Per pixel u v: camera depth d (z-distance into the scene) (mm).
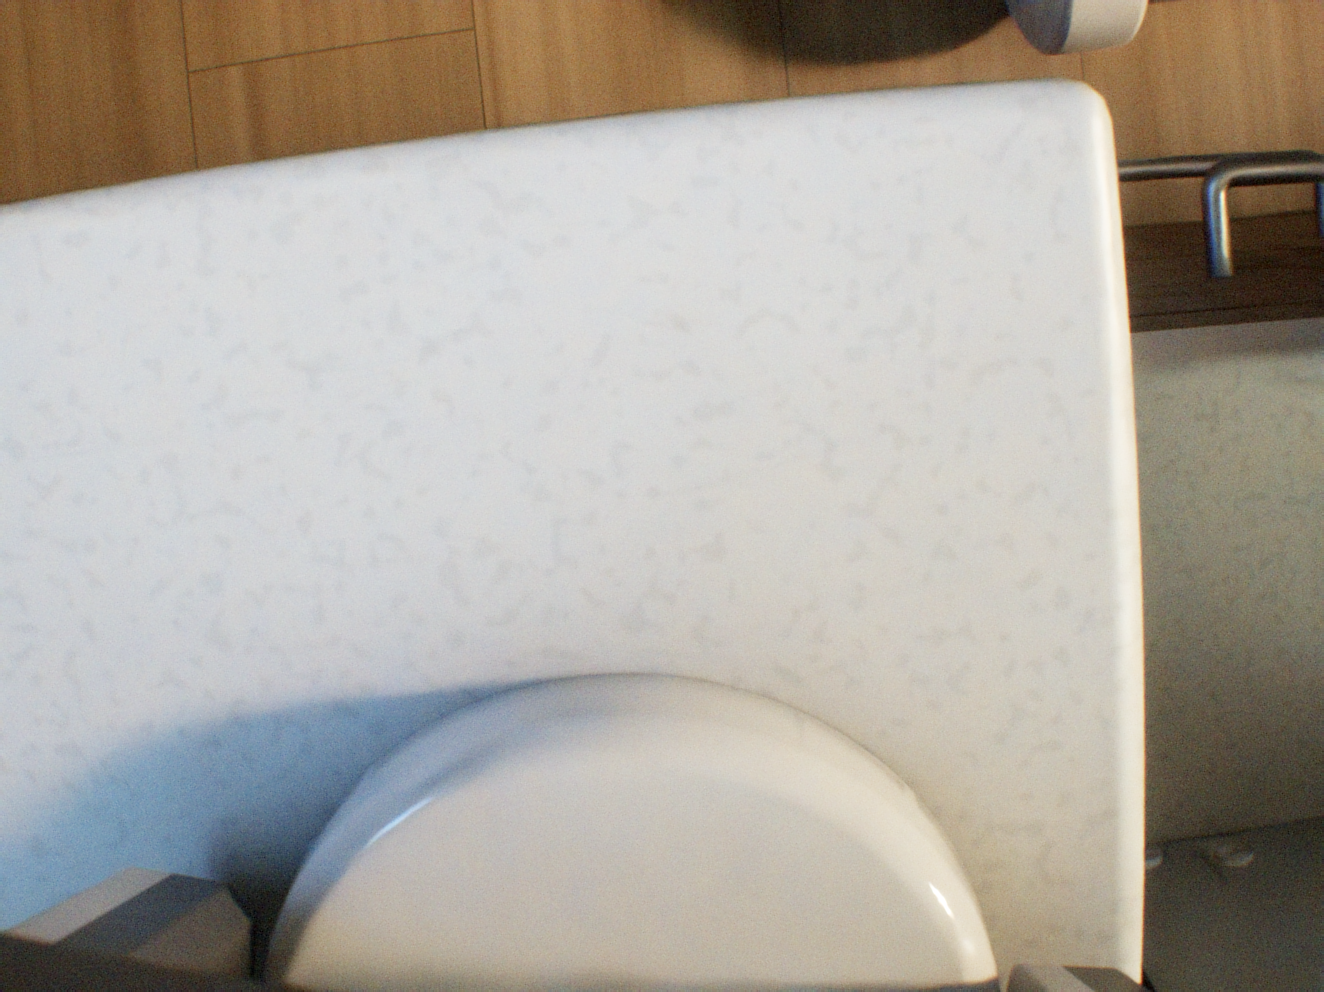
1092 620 102
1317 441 180
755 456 100
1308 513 181
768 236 97
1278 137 927
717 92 929
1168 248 649
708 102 931
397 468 100
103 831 106
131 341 99
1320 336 188
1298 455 180
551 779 93
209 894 95
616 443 100
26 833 106
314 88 932
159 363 99
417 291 98
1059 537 101
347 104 933
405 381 99
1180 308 416
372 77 930
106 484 101
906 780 104
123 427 100
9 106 934
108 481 101
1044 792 104
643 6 920
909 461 100
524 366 99
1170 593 183
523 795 94
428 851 95
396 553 101
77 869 106
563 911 95
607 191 97
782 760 94
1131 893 106
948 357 98
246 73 930
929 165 96
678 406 99
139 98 933
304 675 103
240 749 104
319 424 100
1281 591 183
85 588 102
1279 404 179
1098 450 99
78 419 100
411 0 921
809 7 918
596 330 98
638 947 96
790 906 95
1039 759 104
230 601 102
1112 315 98
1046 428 99
